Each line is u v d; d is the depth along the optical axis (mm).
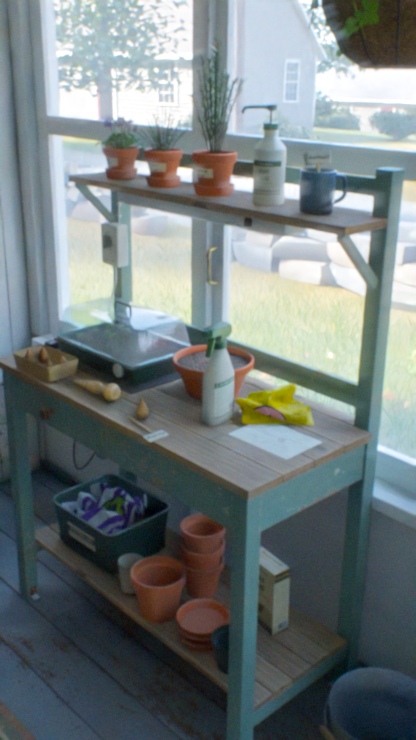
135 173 2245
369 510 1999
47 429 3301
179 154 2082
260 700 1906
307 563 2329
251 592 1746
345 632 2117
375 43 1189
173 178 2090
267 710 1933
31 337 3182
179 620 2081
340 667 2163
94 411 1988
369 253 1775
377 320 1802
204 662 2022
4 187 2929
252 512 1671
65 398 2078
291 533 2350
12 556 2790
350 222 1672
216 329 1833
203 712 2135
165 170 2082
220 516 1738
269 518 1728
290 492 1756
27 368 2211
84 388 2105
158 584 2234
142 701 2168
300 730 2083
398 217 1743
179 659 2321
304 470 1738
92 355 2224
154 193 2044
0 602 2555
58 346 2404
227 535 2578
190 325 2345
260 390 2123
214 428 1898
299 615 2198
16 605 2541
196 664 2021
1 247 2985
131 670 2277
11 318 3095
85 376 2201
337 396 1982
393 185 1699
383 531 2085
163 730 2077
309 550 2310
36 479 3302
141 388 2117
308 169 1780
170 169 2086
